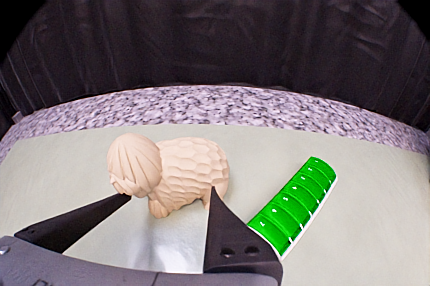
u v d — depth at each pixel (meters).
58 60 0.278
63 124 0.306
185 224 0.184
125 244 0.165
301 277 0.149
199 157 0.151
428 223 0.166
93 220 0.097
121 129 0.281
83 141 0.264
